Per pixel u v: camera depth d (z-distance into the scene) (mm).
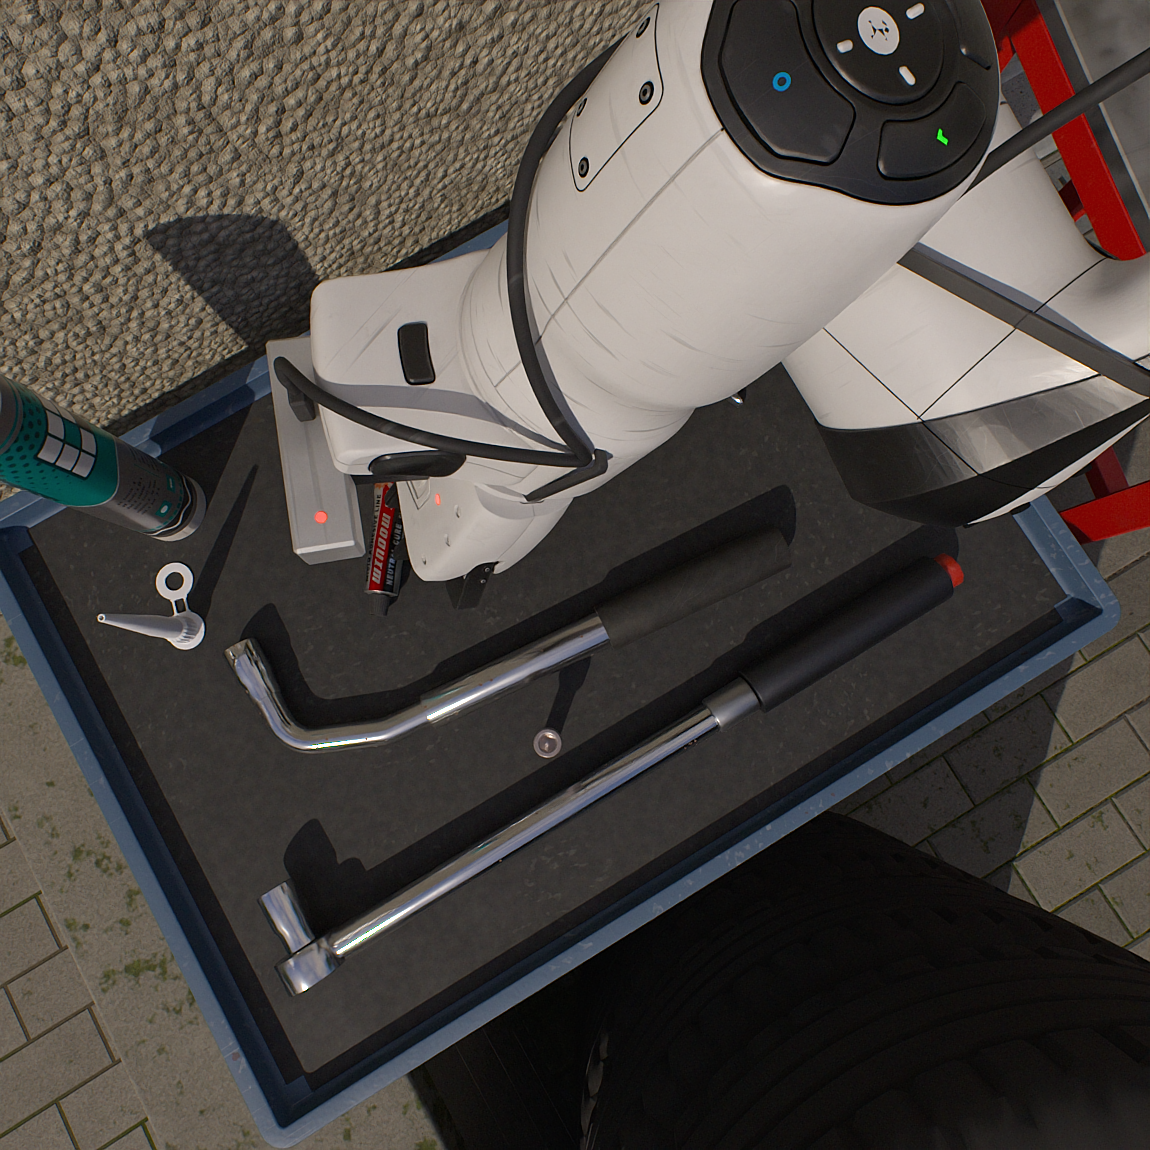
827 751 535
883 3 161
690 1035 630
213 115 426
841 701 539
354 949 492
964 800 1309
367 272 625
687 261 176
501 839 500
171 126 419
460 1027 494
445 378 260
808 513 556
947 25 165
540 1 477
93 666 544
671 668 542
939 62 163
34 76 363
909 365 238
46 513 557
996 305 218
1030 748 1320
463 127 537
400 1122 737
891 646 544
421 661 543
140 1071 744
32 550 554
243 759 535
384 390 256
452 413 259
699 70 156
